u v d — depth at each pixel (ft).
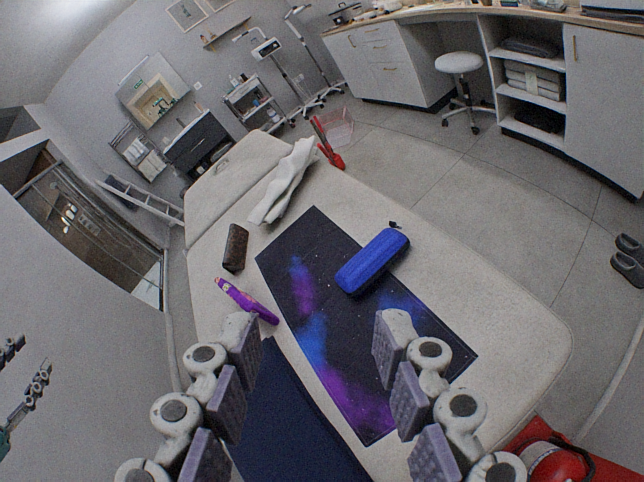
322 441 1.073
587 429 0.924
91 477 1.090
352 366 1.348
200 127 7.747
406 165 5.146
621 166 1.668
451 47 4.532
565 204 2.762
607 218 2.112
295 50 8.936
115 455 1.777
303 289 1.872
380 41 4.724
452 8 2.567
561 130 3.005
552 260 2.548
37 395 0.349
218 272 2.570
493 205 3.567
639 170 1.322
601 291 1.803
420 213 4.264
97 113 6.205
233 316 0.295
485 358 1.005
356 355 1.379
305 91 10.208
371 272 1.504
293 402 1.297
